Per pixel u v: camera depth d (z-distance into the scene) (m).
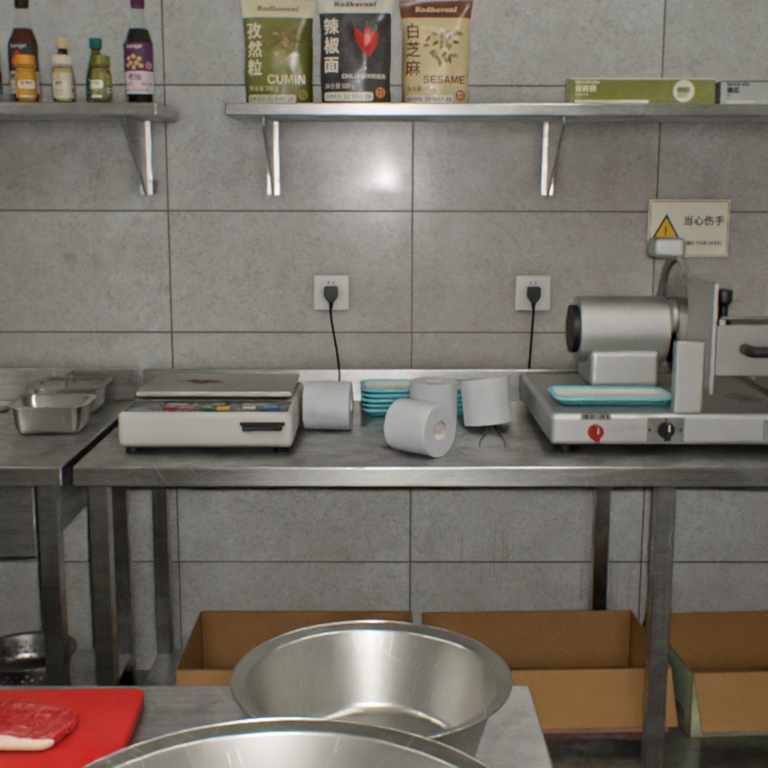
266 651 1.091
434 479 2.143
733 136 2.713
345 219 2.743
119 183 2.726
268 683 1.078
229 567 2.895
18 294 2.772
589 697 2.392
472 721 0.946
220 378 2.507
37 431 2.401
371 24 2.426
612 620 2.756
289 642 1.114
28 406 2.507
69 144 2.710
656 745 2.267
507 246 2.757
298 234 2.749
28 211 2.738
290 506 2.868
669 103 2.450
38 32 2.665
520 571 2.900
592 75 2.687
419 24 2.498
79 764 1.002
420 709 1.125
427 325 2.789
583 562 2.898
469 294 2.776
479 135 2.710
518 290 2.764
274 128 2.701
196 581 2.901
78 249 2.753
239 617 2.743
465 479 2.143
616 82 2.442
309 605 2.914
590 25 2.667
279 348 2.797
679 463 2.170
